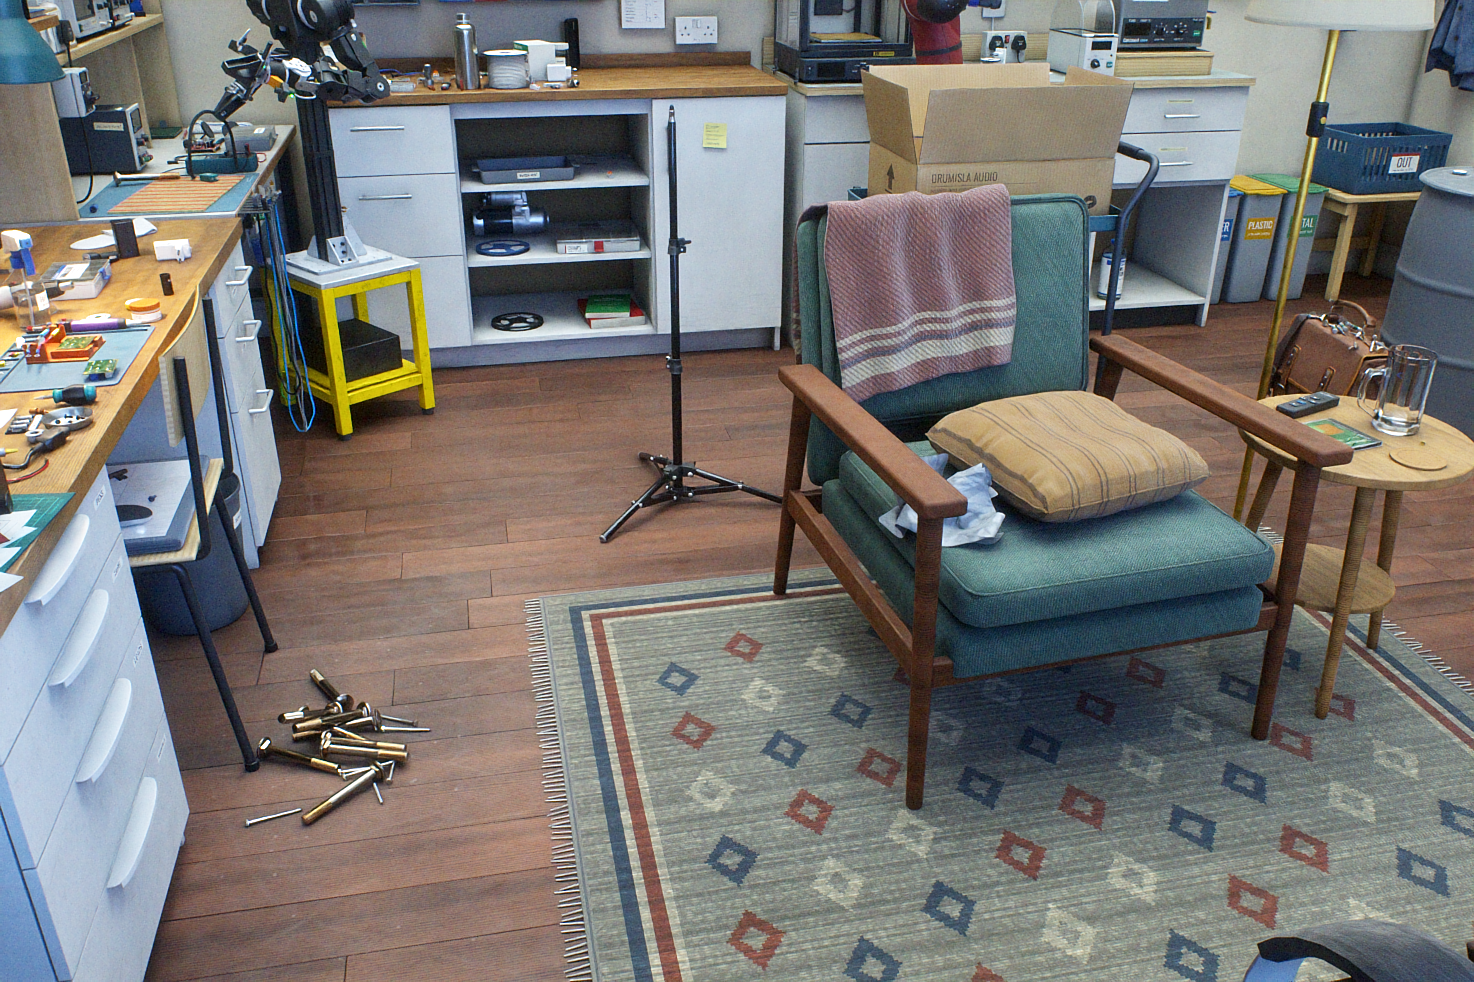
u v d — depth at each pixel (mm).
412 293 3581
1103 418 2269
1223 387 2328
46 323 2091
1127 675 2498
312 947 1843
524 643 2604
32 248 2656
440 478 3343
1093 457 2103
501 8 4135
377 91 3222
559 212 4442
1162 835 2069
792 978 1790
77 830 1512
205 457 2330
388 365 3661
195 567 2549
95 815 1581
